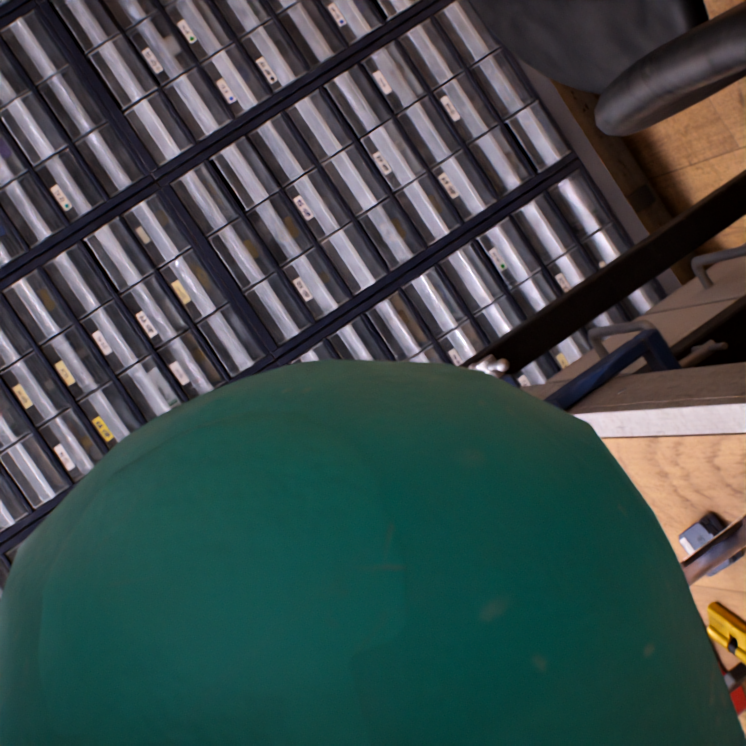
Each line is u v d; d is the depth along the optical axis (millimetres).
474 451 57
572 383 1704
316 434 57
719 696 61
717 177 3251
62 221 3107
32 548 61
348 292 3198
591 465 59
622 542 58
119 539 56
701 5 1810
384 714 53
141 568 55
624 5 1892
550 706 54
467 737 54
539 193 3273
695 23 1813
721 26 795
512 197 3261
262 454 56
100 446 3105
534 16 2072
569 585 56
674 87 850
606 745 56
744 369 1451
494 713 54
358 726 53
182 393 3134
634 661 57
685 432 1481
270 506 55
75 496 61
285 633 53
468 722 54
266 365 3192
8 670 58
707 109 3144
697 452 1484
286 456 56
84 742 55
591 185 3292
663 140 3336
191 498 56
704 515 1548
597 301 2513
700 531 1529
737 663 1686
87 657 55
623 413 1566
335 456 57
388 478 56
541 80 3281
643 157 3438
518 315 3265
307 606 54
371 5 3222
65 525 60
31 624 58
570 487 58
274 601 54
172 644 54
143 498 57
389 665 53
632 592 57
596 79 2057
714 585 1621
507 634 54
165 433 61
